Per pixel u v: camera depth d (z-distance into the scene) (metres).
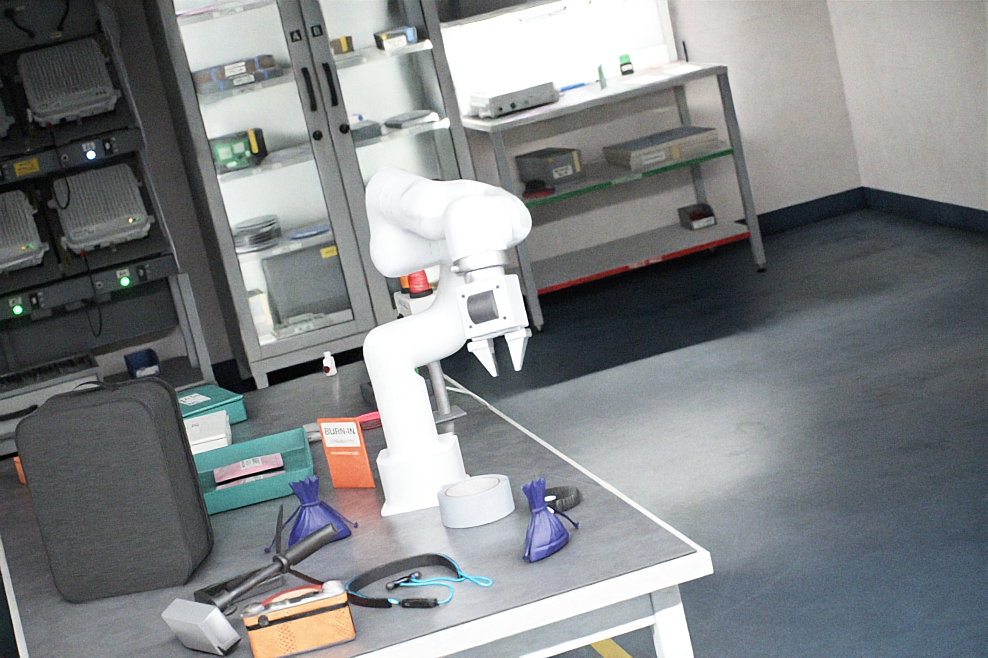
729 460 6.466
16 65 8.294
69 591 3.449
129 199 8.257
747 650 5.009
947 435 6.232
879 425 6.471
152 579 3.421
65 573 3.440
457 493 3.452
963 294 7.772
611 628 3.063
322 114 8.420
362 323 8.579
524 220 3.195
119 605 3.389
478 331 3.166
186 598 3.348
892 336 7.429
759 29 9.397
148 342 8.932
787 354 7.507
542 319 8.660
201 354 8.307
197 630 3.035
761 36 9.404
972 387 6.637
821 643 4.952
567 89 9.041
